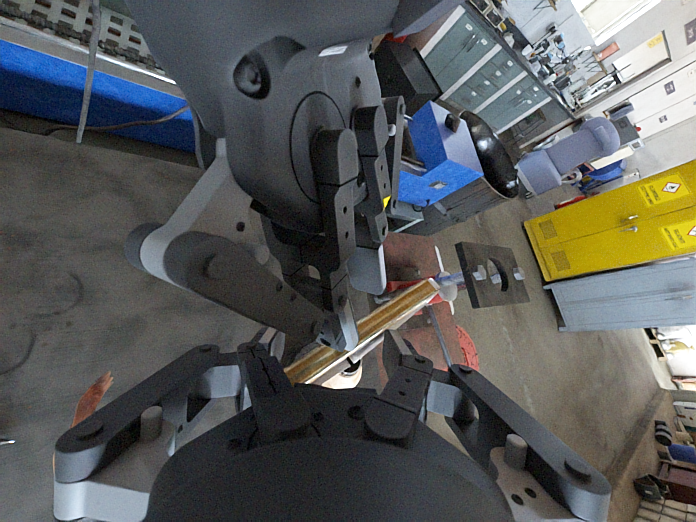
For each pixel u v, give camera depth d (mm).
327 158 71
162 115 638
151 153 727
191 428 96
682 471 3170
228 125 55
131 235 56
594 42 3737
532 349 2722
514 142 4956
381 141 93
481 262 683
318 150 71
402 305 174
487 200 1359
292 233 103
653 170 6124
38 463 334
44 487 331
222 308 513
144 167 520
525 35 3515
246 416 75
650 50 6277
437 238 2438
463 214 1494
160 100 599
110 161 491
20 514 315
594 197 3034
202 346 111
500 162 1636
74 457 58
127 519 59
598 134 3717
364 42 82
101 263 435
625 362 4240
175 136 706
